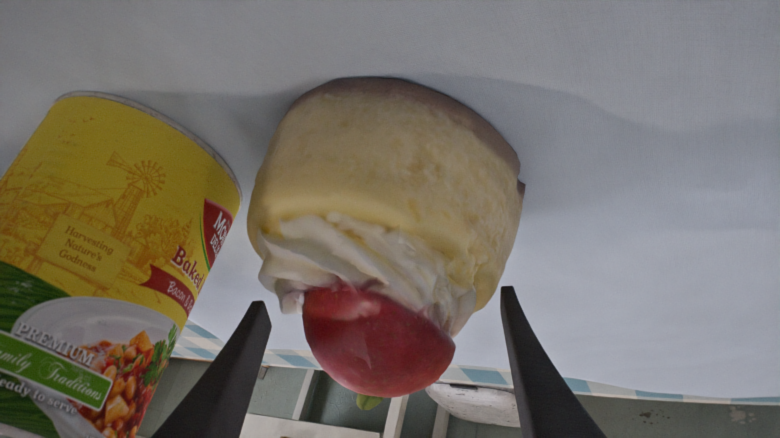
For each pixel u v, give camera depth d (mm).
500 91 131
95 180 153
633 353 250
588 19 110
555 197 162
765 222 150
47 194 147
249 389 141
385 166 122
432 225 121
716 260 172
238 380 134
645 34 109
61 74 163
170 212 165
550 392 117
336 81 139
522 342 131
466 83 132
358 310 121
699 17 103
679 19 105
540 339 259
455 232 124
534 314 238
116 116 164
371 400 168
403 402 1539
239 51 139
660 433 1546
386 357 125
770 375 239
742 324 204
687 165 139
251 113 160
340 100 132
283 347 374
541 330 251
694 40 108
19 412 124
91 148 157
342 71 137
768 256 164
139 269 155
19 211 143
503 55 122
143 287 155
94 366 140
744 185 140
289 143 132
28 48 155
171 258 165
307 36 130
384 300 117
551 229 177
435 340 128
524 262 200
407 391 137
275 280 143
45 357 131
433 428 1846
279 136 141
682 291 193
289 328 335
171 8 131
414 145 125
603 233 173
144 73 155
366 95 132
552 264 196
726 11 100
